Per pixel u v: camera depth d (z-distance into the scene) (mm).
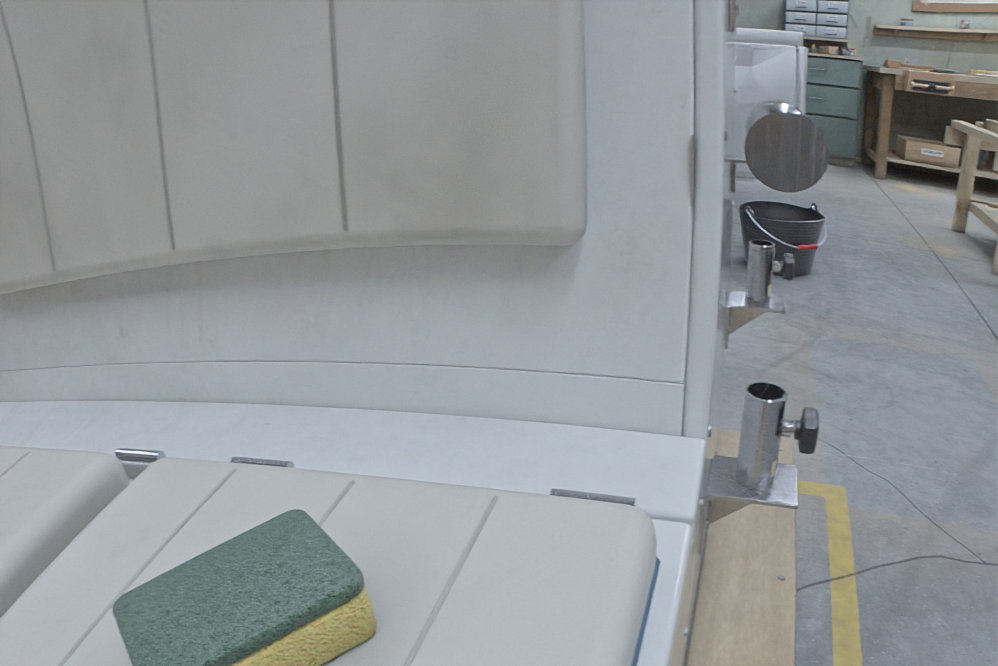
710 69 339
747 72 3395
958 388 1685
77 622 311
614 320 442
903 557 1201
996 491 1330
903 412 1594
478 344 479
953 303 2185
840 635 1078
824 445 1497
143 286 535
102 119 427
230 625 254
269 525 299
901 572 1172
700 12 321
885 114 3736
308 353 523
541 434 485
